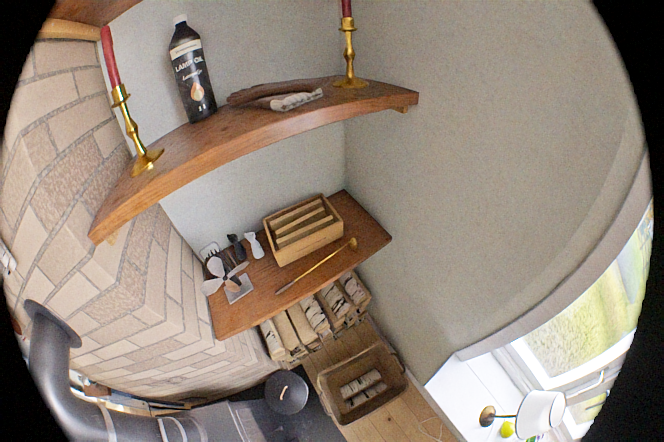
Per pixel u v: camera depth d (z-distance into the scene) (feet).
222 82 1.315
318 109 0.862
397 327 3.030
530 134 0.556
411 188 1.682
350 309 3.221
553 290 0.528
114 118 0.796
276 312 1.740
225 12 0.942
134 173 0.696
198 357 1.428
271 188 2.241
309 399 3.151
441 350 1.946
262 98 1.029
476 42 0.597
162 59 0.876
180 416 1.230
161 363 1.159
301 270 2.014
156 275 1.063
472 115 0.874
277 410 2.429
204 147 0.724
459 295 1.472
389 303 3.005
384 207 2.206
